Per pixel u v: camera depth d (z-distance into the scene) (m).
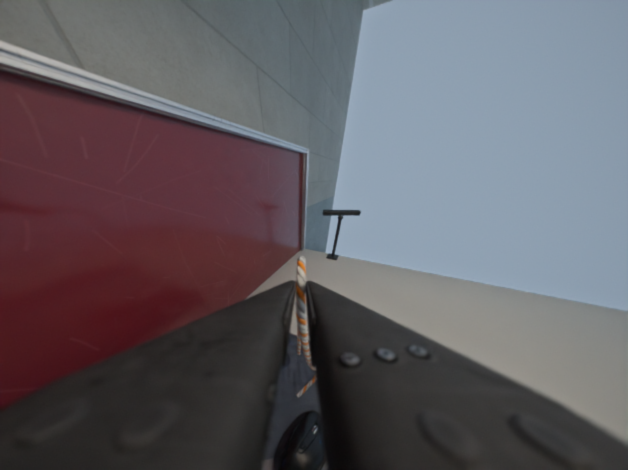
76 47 0.221
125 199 0.229
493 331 0.471
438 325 0.488
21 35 0.189
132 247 0.252
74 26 0.216
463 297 0.602
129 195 0.231
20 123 0.150
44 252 0.182
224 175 0.359
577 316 0.523
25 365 0.194
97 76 0.169
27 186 0.162
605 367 0.384
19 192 0.160
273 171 0.512
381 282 0.683
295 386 0.344
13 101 0.145
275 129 0.629
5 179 0.152
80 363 0.238
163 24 0.287
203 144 0.300
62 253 0.194
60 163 0.175
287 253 0.812
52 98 0.160
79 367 0.238
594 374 0.370
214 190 0.348
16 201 0.160
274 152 0.489
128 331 0.281
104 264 0.229
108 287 0.240
